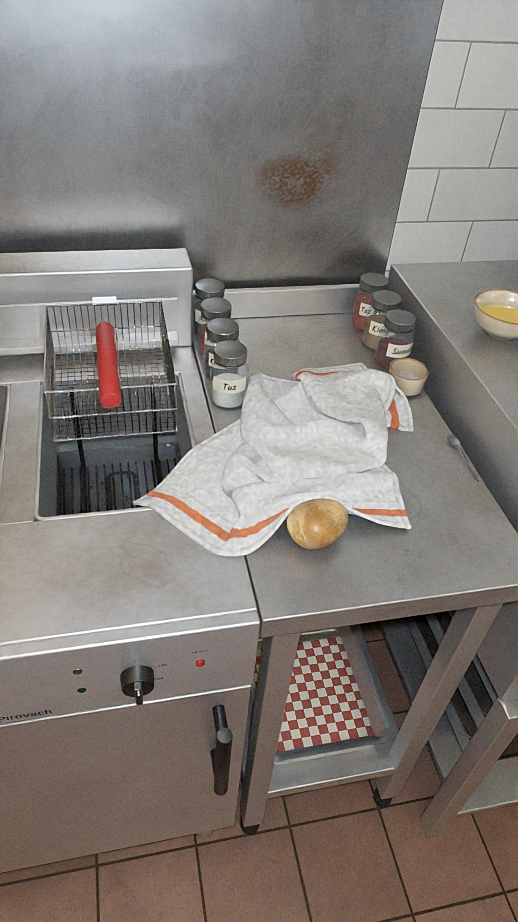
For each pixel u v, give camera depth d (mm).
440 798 1336
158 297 1161
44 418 1091
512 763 1438
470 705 1273
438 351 1173
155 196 1166
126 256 1150
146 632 784
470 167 1250
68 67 1008
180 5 983
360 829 1431
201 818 1212
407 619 1529
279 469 968
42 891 1308
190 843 1389
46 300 1122
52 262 1116
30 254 1132
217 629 796
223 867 1360
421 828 1441
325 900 1329
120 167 1121
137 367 1183
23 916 1275
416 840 1422
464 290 1271
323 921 1302
